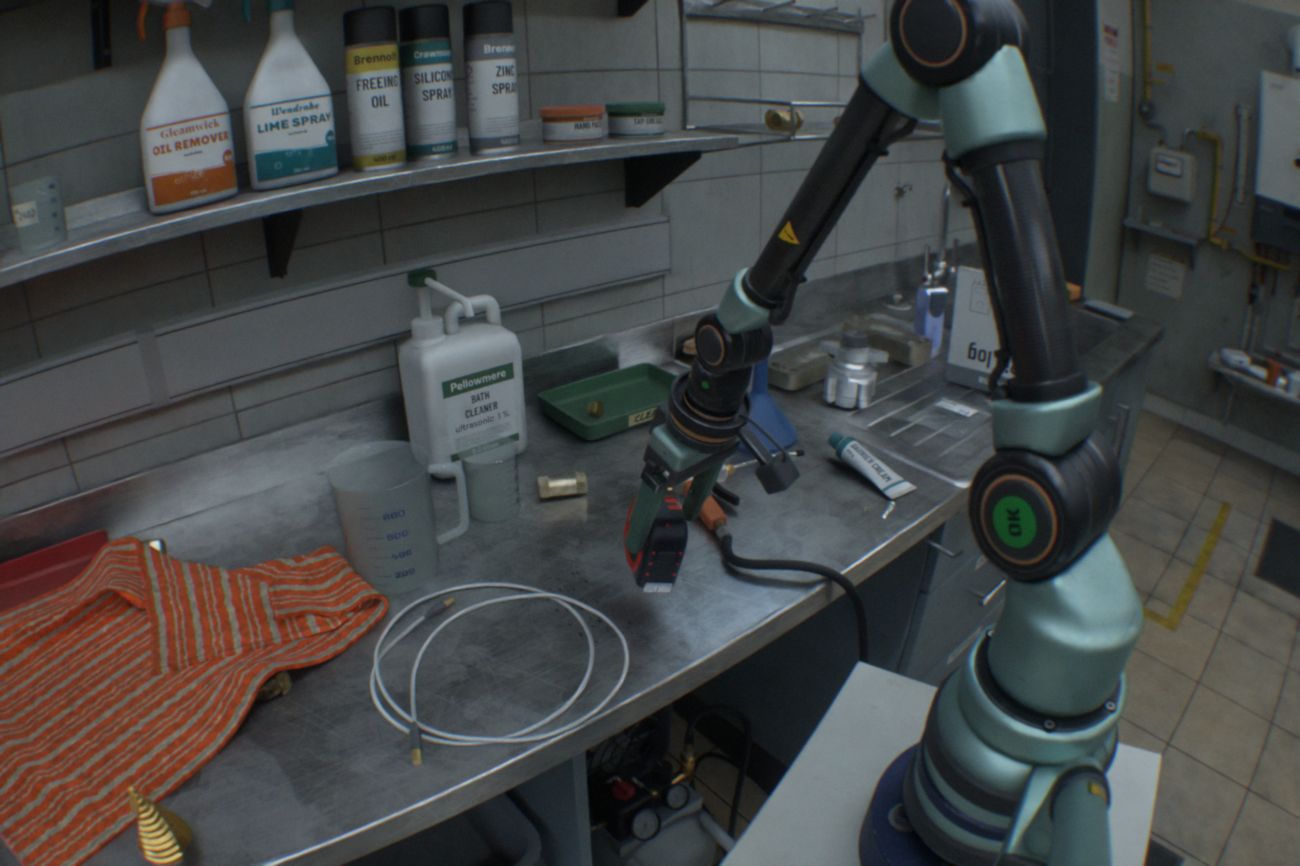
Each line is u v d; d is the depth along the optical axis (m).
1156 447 2.742
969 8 0.306
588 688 0.688
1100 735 0.340
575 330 1.286
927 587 1.059
